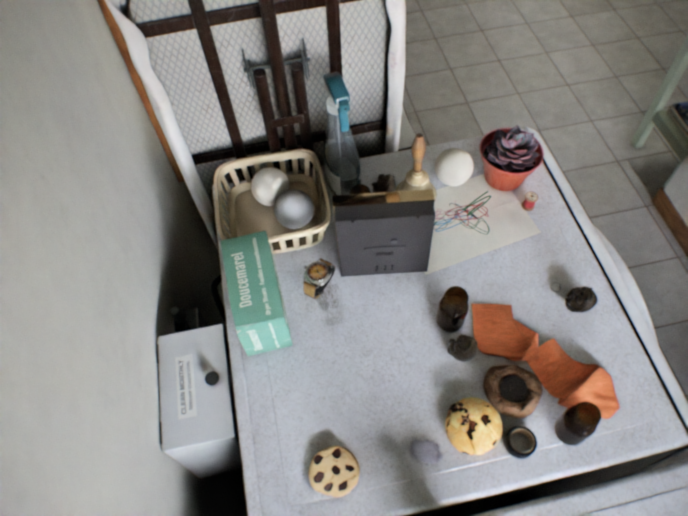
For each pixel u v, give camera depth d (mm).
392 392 884
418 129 2518
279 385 901
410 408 869
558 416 849
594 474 874
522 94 2606
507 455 822
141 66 877
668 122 2167
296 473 825
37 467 510
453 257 1012
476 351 913
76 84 827
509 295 965
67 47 817
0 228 532
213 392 914
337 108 907
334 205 872
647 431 829
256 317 846
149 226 1091
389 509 792
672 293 2008
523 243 1021
